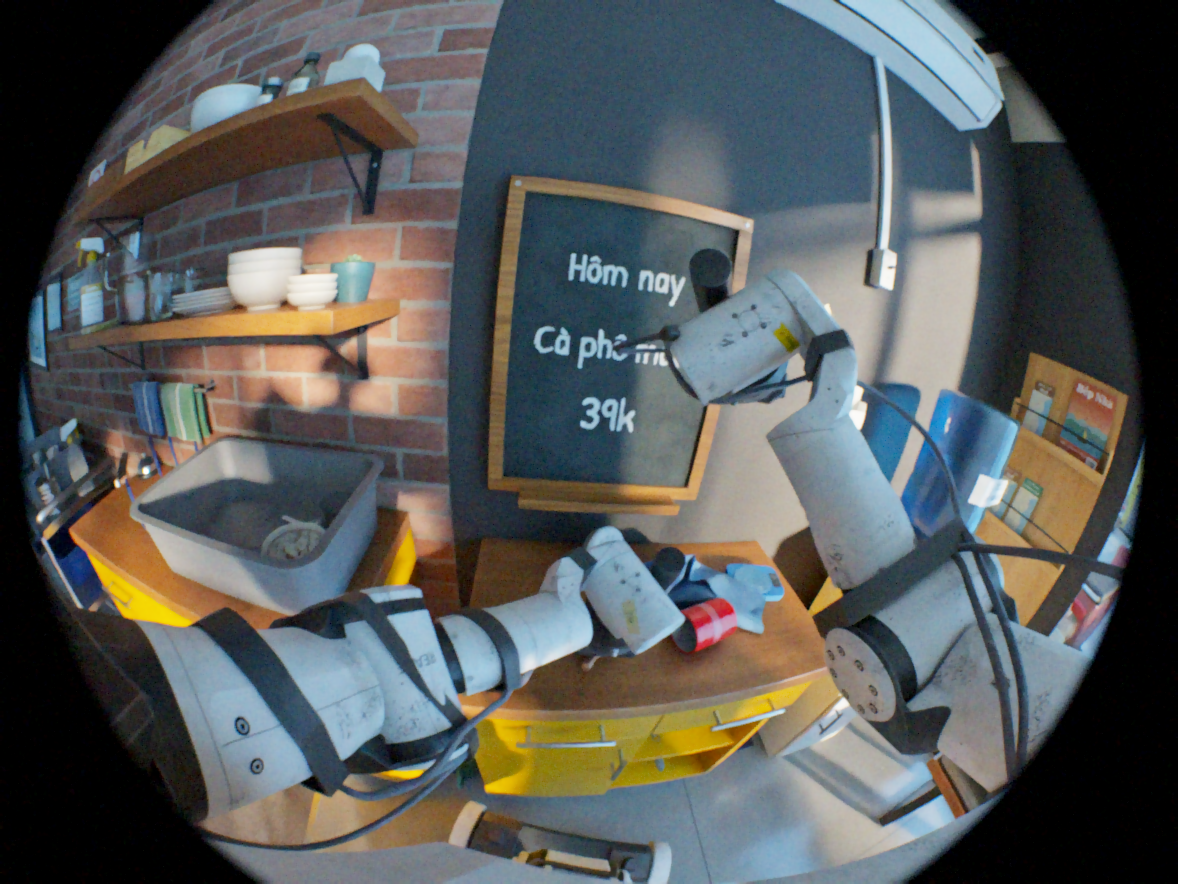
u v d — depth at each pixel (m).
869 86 0.475
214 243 0.501
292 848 0.065
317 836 0.422
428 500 0.778
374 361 0.656
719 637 0.554
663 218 0.599
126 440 0.613
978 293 0.699
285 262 0.411
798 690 0.580
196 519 0.508
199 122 0.238
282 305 0.476
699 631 0.538
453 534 0.815
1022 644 0.074
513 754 0.564
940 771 0.397
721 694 0.483
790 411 0.778
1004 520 0.749
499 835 0.523
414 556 0.816
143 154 0.215
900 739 0.109
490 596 0.653
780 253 0.645
